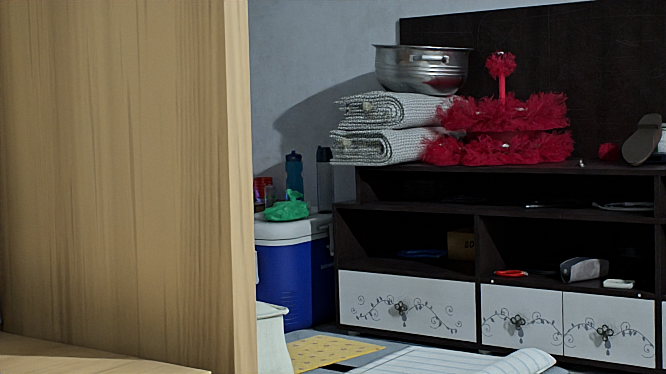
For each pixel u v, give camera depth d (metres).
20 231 0.574
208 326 0.486
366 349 2.344
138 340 0.518
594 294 3.120
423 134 3.609
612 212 3.143
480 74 3.882
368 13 4.205
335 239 3.722
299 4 4.426
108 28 0.516
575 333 3.167
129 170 0.514
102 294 0.533
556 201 3.475
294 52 4.467
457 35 3.932
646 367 3.042
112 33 0.514
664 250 3.004
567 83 3.667
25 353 0.512
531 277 3.327
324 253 3.971
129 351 0.523
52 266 0.558
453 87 3.680
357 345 2.384
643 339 3.033
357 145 3.591
